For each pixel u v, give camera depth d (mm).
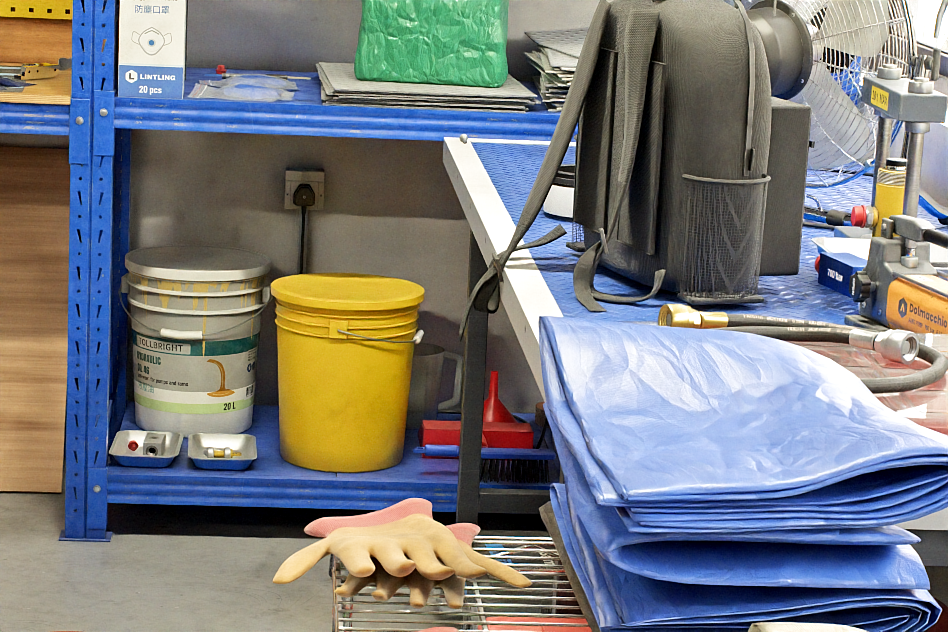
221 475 4769
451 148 4433
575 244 3393
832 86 3903
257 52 5202
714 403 2033
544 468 4852
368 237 5306
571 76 4674
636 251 3148
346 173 5272
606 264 3238
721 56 3030
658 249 3104
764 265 3165
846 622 1819
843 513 1796
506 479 4844
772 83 3794
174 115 4598
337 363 4766
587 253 3095
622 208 3166
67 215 5177
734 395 2044
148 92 4593
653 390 2057
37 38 5078
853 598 1800
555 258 3370
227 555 4712
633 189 3127
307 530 2189
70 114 4580
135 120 4598
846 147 3898
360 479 4791
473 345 4502
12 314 5127
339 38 5209
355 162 5269
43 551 4679
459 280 5342
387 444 4856
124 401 5270
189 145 5233
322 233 5296
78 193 4664
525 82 5210
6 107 4571
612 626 1804
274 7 5185
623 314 3004
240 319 5010
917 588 1802
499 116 4647
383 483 4784
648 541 1783
